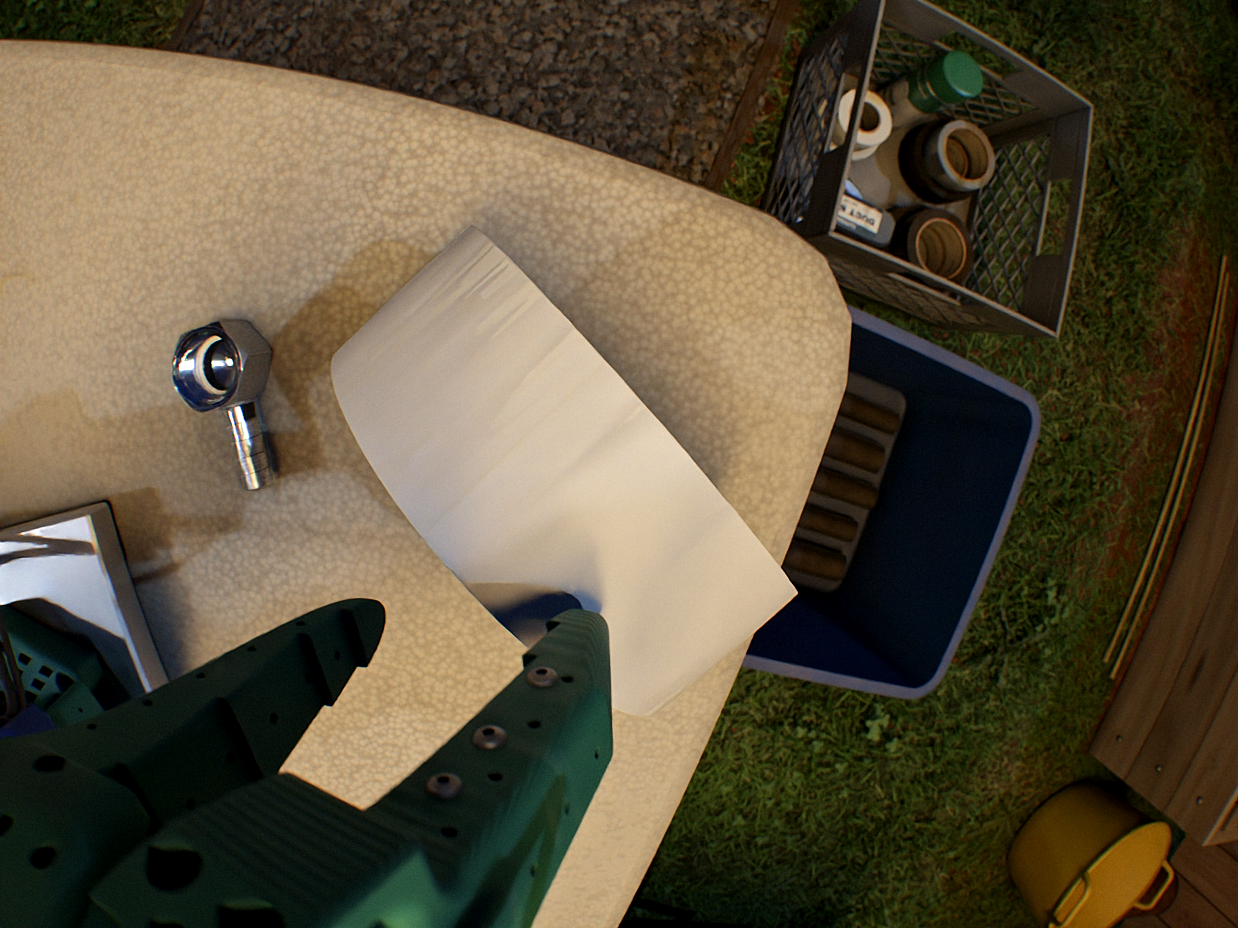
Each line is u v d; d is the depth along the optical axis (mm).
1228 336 1124
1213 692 976
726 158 927
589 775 84
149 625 219
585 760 82
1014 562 1122
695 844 1143
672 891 1161
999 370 1050
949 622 815
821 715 1112
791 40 910
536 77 880
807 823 1165
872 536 1026
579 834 257
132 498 210
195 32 784
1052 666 1187
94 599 197
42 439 200
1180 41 983
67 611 196
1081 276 1041
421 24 837
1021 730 1208
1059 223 1018
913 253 877
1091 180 1012
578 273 218
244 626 224
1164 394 1116
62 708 156
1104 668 1217
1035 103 766
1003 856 1288
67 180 184
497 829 64
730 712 1096
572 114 894
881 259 712
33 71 170
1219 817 841
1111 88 985
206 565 218
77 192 185
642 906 1155
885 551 986
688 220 219
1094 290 1050
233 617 223
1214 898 1169
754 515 240
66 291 192
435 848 60
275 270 204
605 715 89
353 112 198
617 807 256
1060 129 762
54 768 52
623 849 261
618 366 225
